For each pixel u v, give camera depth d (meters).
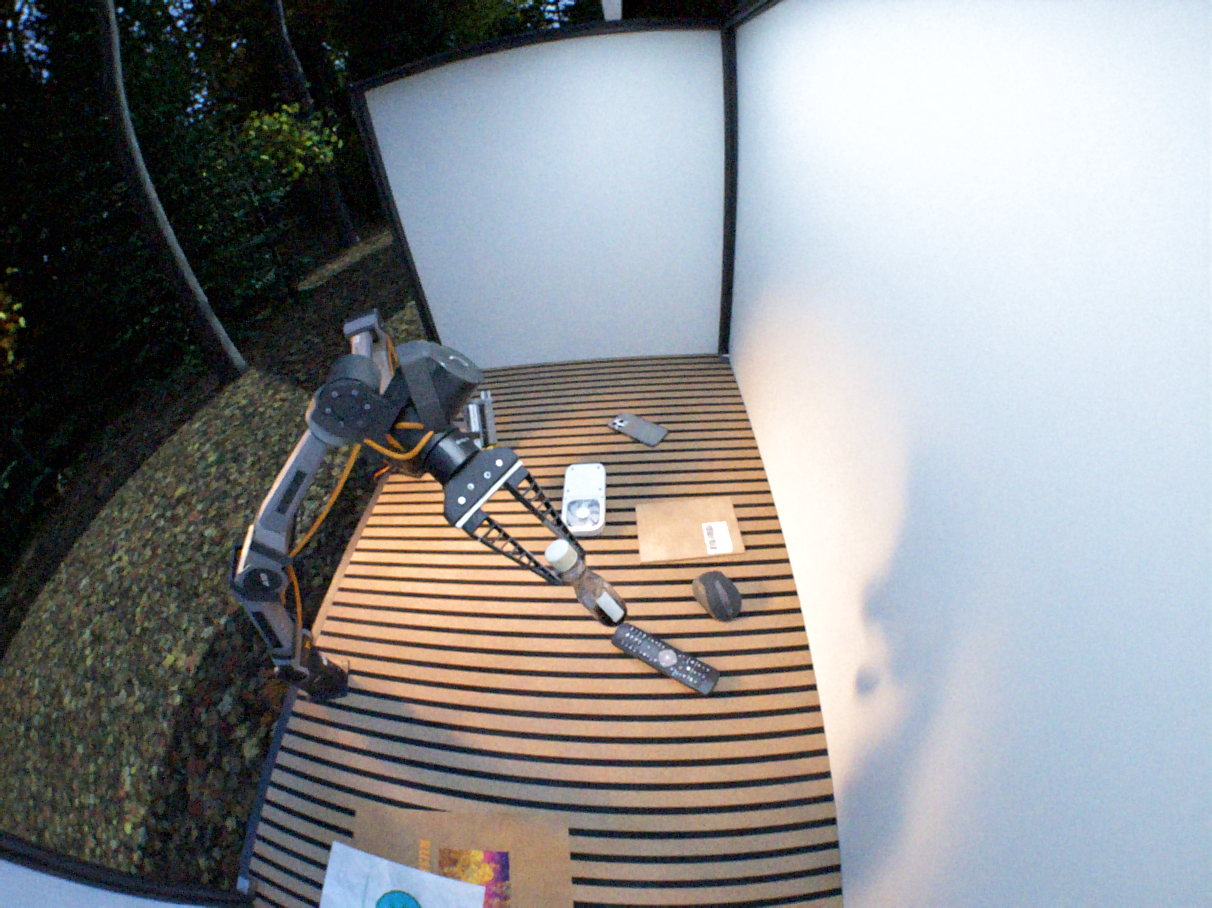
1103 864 0.071
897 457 0.406
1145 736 0.084
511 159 0.942
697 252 1.103
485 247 1.124
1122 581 0.130
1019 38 0.100
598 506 0.948
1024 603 0.216
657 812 0.524
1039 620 0.199
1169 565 0.095
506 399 1.282
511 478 0.431
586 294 1.223
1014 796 0.178
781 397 0.811
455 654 0.738
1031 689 0.194
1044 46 0.085
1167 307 0.084
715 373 1.255
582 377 1.315
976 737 0.242
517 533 0.921
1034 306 0.192
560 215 1.052
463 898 0.447
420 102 0.820
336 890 0.440
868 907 0.317
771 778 0.532
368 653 0.749
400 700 0.680
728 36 0.665
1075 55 0.067
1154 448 0.108
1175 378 0.088
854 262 0.449
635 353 1.361
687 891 0.438
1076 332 0.159
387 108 0.823
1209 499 0.069
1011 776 0.189
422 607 0.814
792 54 0.447
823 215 0.508
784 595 0.742
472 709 0.664
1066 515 0.181
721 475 0.968
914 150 0.276
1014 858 0.150
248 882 0.407
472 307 1.267
